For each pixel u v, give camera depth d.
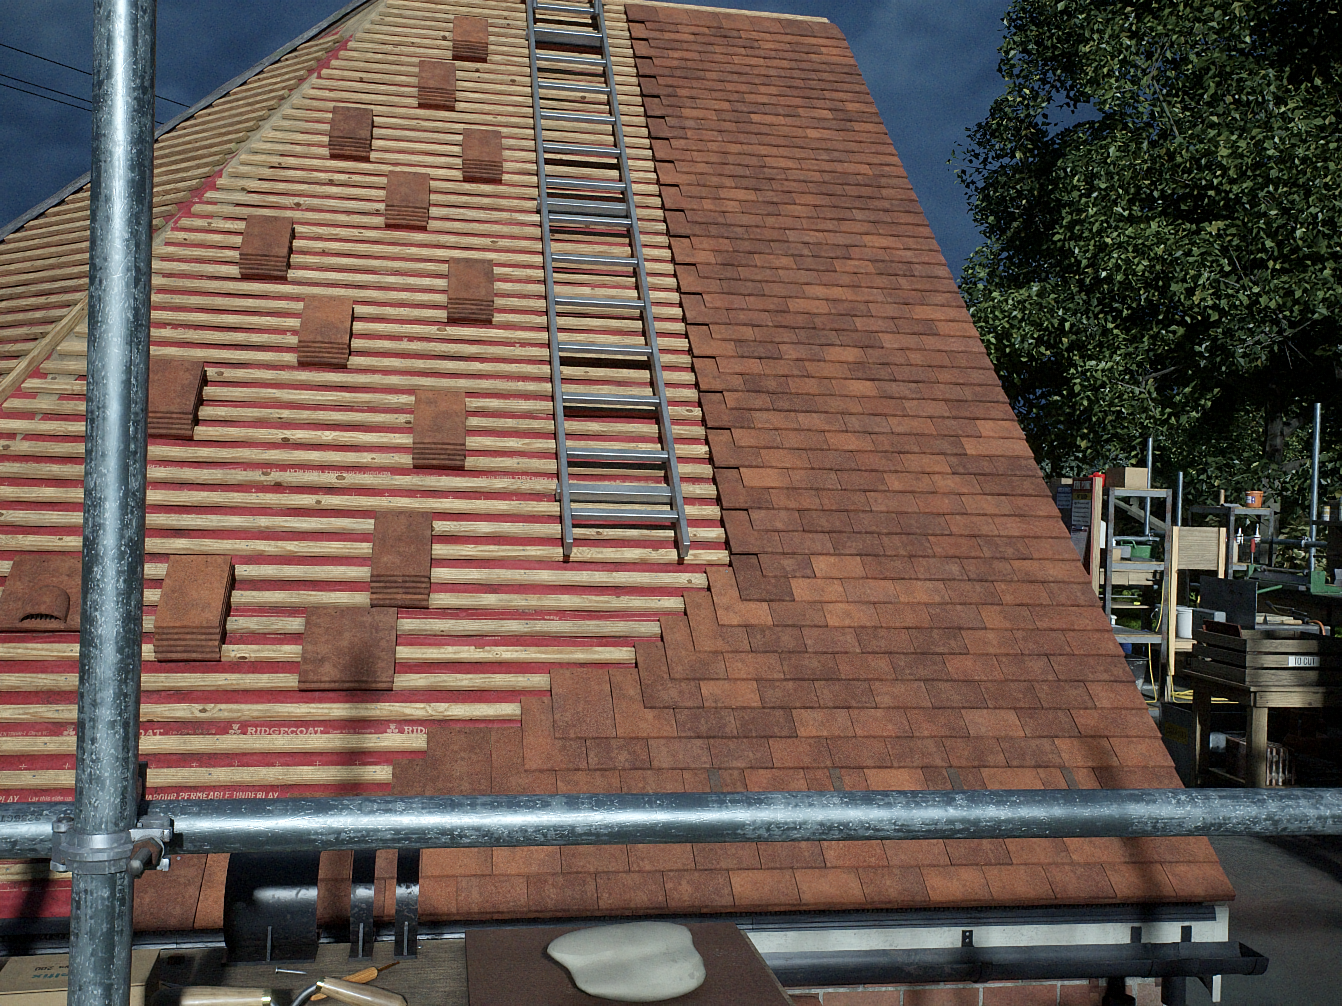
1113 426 34.561
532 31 6.365
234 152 5.486
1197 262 31.334
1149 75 32.101
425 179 5.347
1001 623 4.018
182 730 3.416
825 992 3.515
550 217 5.214
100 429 1.092
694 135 5.979
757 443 4.467
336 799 1.202
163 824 1.135
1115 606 11.103
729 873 3.266
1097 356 35.281
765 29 6.917
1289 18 35.425
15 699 3.413
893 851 3.374
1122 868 3.445
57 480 3.988
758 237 5.423
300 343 4.495
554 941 1.520
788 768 3.519
